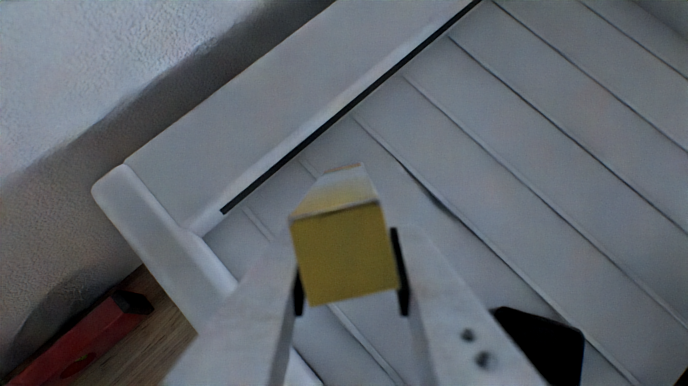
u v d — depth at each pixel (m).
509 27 0.311
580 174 0.275
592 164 0.277
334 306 0.248
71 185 0.295
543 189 0.272
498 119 0.288
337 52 0.272
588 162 0.278
